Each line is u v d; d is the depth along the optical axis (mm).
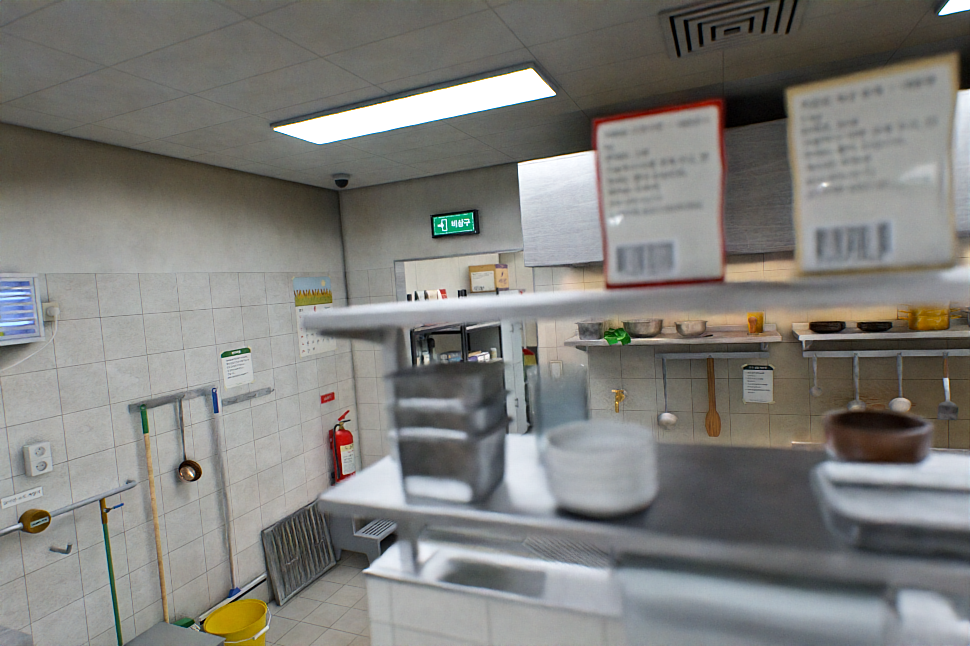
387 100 2185
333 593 3395
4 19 1436
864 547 615
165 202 2815
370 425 4165
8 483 2159
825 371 2954
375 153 3076
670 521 720
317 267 3853
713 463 925
